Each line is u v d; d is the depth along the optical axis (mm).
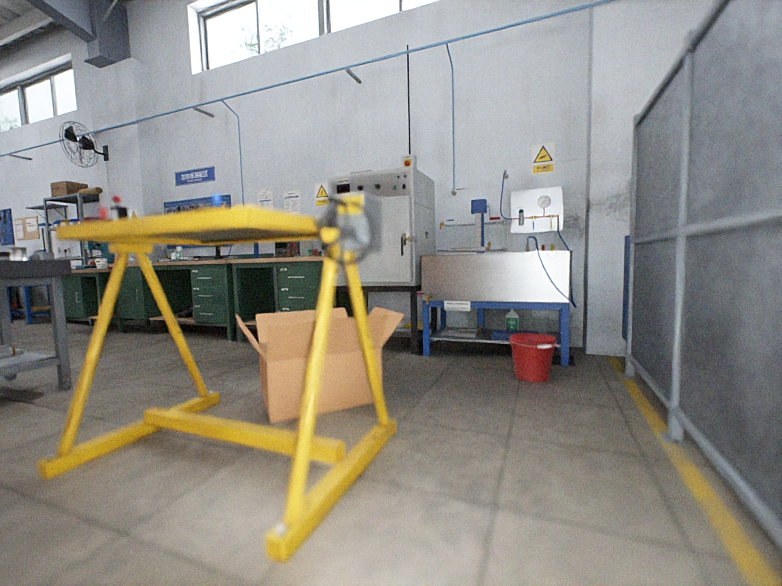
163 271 4461
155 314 4374
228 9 4551
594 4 2724
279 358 1821
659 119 1818
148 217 1154
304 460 1064
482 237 3347
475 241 3252
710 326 1241
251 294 4112
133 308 4326
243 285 4001
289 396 1860
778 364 880
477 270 2776
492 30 3003
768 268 923
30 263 2186
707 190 1274
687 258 1445
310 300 3372
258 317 2363
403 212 2914
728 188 1128
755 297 979
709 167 1260
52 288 2322
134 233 1186
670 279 1637
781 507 864
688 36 1412
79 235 1296
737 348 1067
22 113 6324
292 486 1040
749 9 1022
